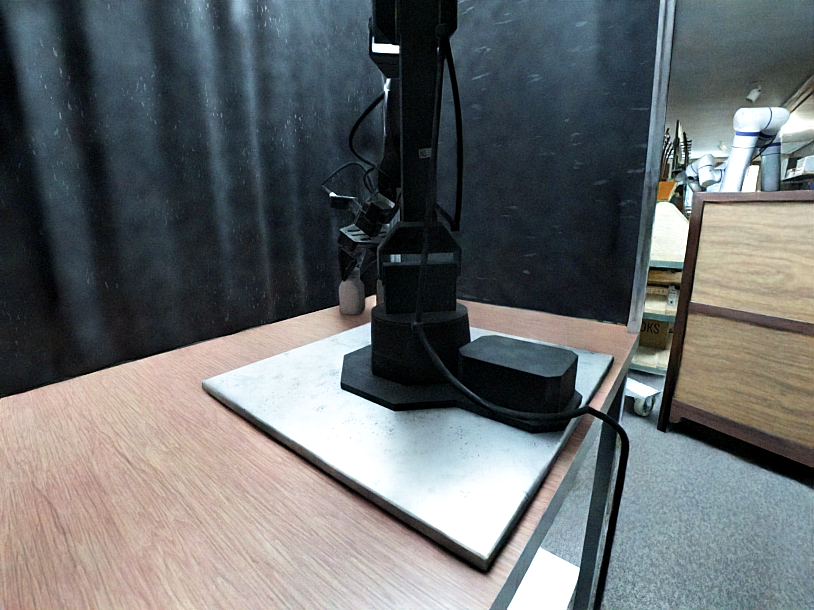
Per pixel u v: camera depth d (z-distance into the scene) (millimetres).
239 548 243
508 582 225
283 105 707
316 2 730
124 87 508
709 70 2953
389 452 325
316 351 563
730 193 1378
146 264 563
